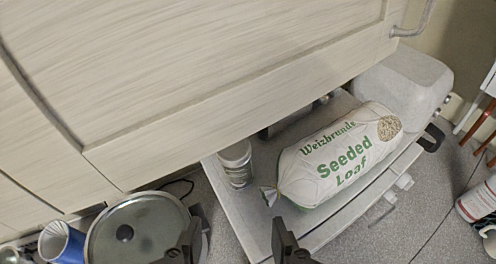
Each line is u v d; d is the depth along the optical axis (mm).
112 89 135
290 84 197
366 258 393
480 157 455
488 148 463
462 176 442
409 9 636
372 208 488
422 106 415
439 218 390
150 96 151
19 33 92
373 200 309
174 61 144
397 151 364
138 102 149
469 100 512
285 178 308
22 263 424
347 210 311
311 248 280
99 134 149
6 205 133
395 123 306
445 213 392
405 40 704
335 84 234
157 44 133
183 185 693
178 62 146
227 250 501
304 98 220
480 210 307
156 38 130
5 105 99
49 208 156
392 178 327
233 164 322
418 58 502
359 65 238
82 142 146
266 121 212
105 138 151
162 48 135
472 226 330
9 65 93
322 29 187
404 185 355
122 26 117
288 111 220
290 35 175
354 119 330
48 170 136
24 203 141
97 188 167
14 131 109
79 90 125
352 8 190
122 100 143
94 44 115
